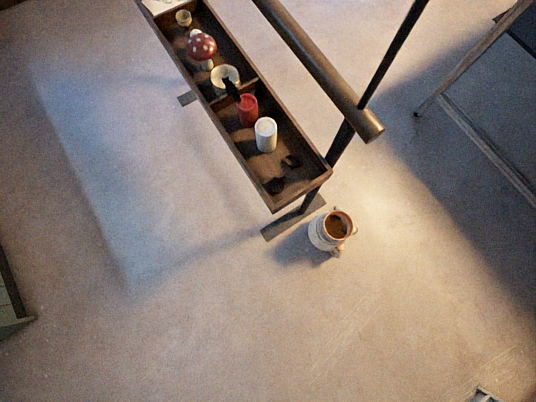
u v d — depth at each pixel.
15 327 1.161
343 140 0.538
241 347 1.215
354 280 1.303
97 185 1.411
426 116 1.560
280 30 0.509
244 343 1.219
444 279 1.312
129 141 1.484
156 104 1.551
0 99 1.542
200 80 0.763
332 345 1.224
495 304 1.284
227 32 0.751
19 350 1.196
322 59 0.473
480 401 1.118
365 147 1.499
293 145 0.712
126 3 1.753
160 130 1.506
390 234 1.368
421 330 1.247
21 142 1.471
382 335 1.239
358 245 1.350
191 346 1.212
